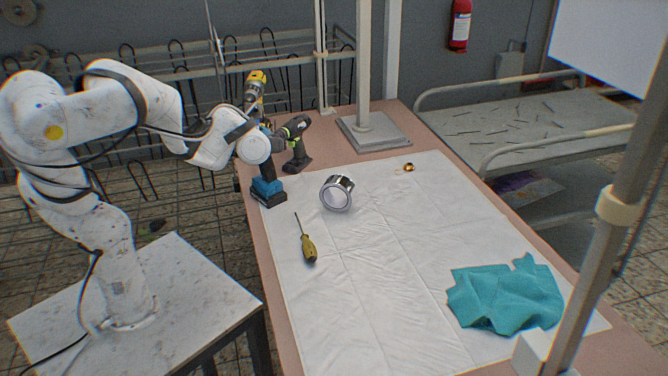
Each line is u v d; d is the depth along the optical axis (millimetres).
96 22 2949
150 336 1054
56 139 711
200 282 1193
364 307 1104
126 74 771
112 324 1073
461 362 972
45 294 2436
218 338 1057
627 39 538
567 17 621
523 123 1954
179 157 948
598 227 583
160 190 3235
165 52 2159
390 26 2176
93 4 2891
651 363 956
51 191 823
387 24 2186
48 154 789
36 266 2618
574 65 624
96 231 913
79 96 708
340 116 1989
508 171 1682
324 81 1927
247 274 2523
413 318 1073
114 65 784
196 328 1070
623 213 543
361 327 1055
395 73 2316
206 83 3359
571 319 664
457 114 2044
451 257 1239
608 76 574
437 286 1153
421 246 1279
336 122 1926
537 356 764
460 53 3813
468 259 1230
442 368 961
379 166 1637
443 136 1876
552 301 1089
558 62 4140
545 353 766
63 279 2526
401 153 1711
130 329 1060
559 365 712
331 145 1776
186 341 1040
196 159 955
